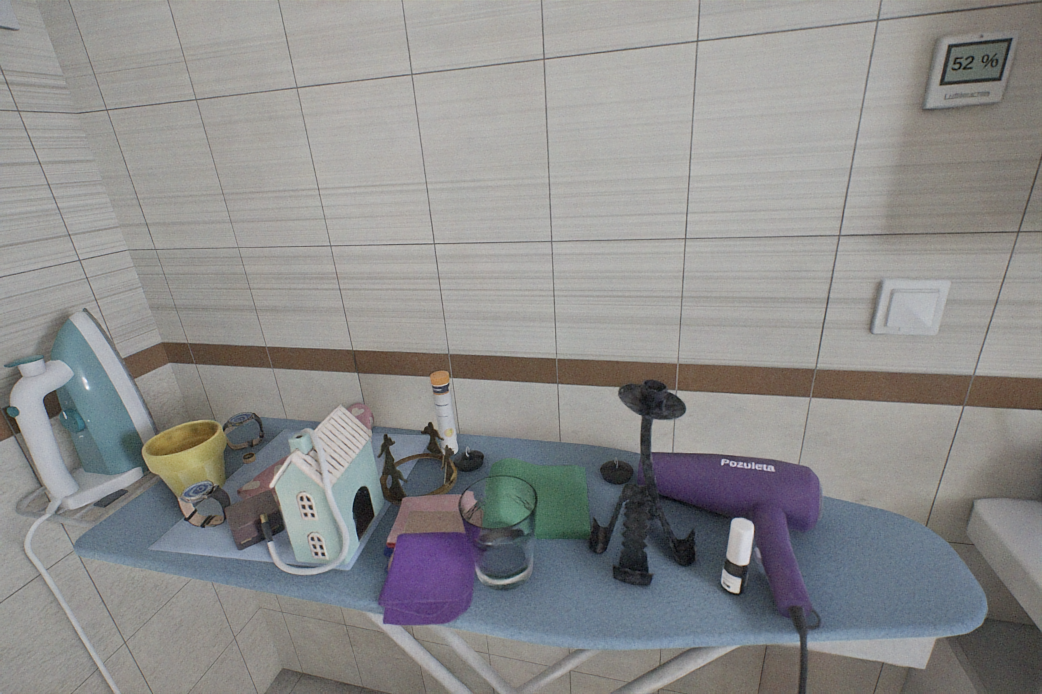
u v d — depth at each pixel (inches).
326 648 53.28
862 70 23.25
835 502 25.81
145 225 37.29
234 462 33.03
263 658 54.11
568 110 27.04
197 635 45.90
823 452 30.94
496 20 26.22
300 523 23.37
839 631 19.29
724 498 24.05
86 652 36.70
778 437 31.30
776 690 39.56
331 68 29.34
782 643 19.85
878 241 25.78
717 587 21.46
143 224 37.30
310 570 23.54
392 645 50.09
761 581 21.60
